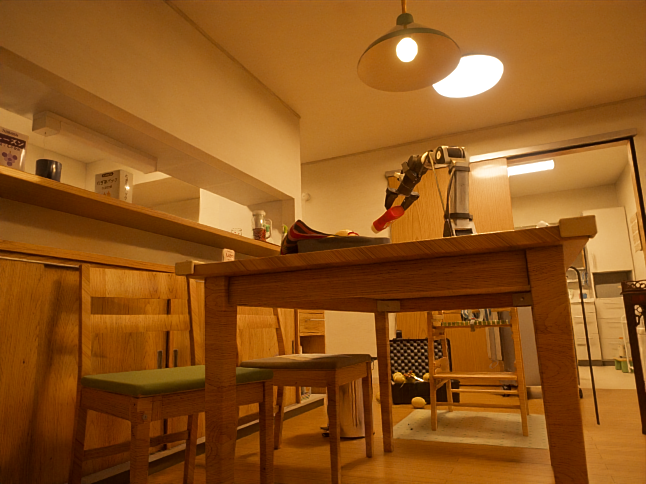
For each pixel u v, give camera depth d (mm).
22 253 1394
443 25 2835
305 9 2653
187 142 2578
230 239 2490
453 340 4131
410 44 1562
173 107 2501
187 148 2660
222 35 2862
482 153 4311
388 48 1661
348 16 2725
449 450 2002
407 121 4154
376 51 1632
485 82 3312
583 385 3844
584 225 682
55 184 1545
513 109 3987
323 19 2744
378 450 2039
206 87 2795
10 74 1855
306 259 880
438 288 820
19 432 1338
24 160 1541
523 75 3441
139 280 1651
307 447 2130
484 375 2355
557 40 3024
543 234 711
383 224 1886
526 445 2035
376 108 3887
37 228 1728
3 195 1595
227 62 3036
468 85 3338
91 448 1564
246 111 3193
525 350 3302
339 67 3256
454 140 4443
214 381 976
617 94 3780
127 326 1564
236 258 2901
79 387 1391
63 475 1464
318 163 5049
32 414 1395
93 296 1504
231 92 3044
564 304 719
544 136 4102
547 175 5513
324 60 3165
